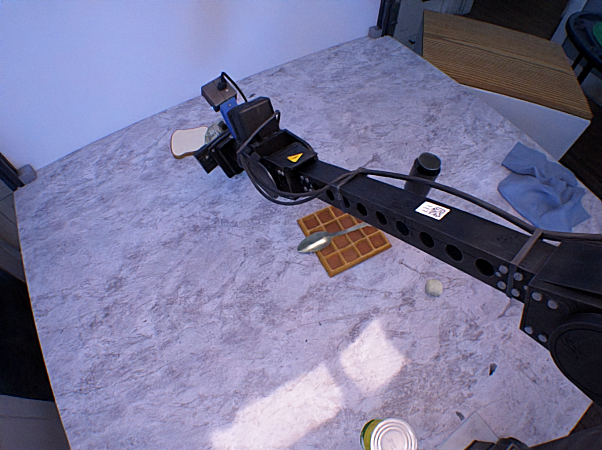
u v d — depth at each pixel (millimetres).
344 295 700
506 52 1377
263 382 607
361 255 731
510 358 623
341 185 349
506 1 3497
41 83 730
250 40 1001
